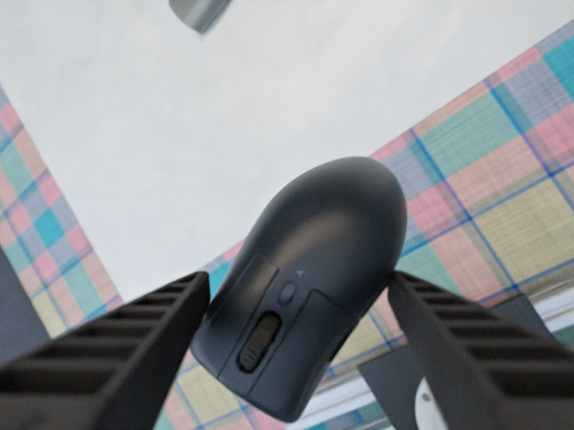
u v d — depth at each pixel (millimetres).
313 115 405
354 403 400
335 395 406
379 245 140
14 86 555
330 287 136
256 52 419
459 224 370
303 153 415
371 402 394
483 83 347
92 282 552
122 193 510
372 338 415
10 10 539
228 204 456
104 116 504
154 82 470
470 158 359
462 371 90
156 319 123
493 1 336
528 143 341
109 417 78
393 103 376
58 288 579
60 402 77
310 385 141
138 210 505
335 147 402
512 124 343
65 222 556
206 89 446
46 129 544
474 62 347
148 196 496
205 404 508
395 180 168
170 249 494
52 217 564
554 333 353
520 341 99
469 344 98
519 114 340
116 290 538
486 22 339
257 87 423
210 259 475
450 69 354
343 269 137
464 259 372
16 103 558
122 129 497
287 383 138
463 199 365
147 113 480
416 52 363
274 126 422
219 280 475
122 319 123
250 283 144
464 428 89
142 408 94
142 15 464
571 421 69
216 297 155
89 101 510
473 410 85
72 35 506
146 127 483
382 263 141
